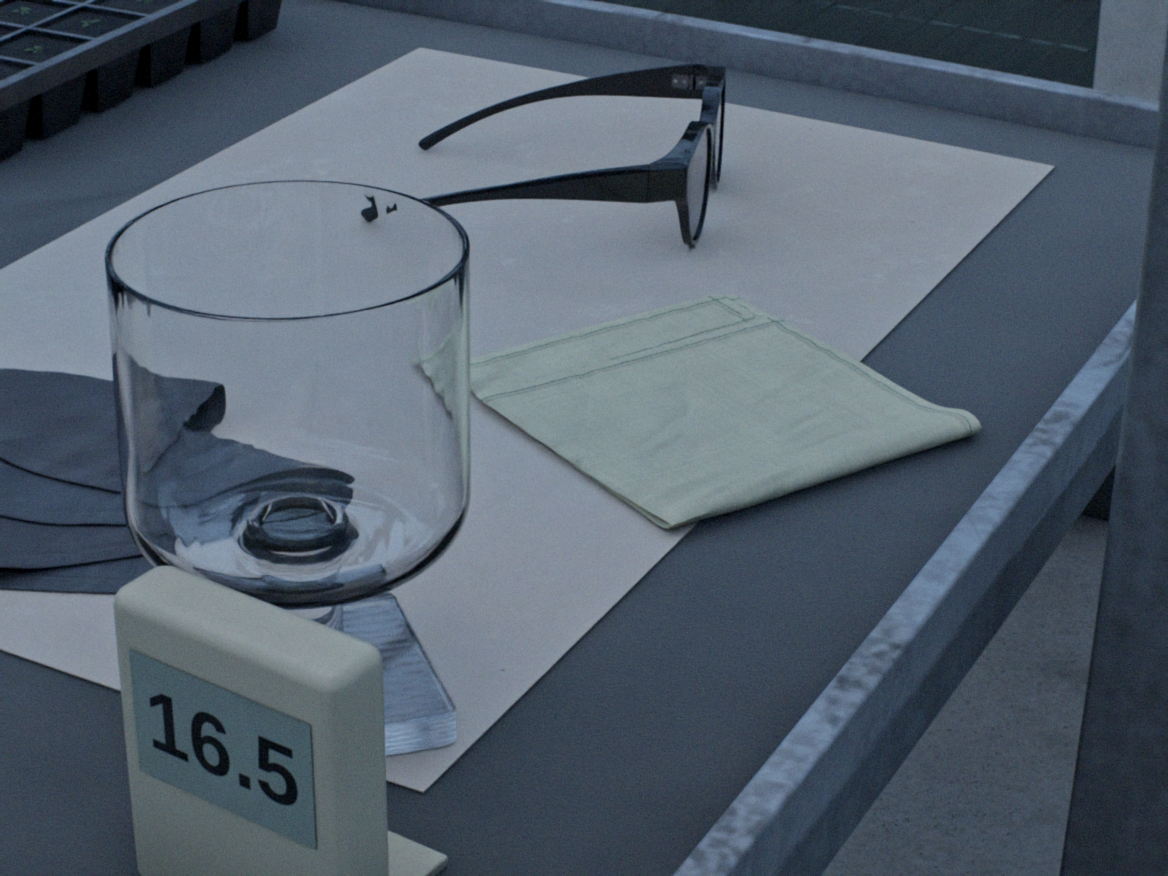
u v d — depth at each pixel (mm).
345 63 1385
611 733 786
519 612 849
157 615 656
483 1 1447
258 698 644
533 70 1374
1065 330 1074
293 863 662
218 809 672
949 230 1172
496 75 1365
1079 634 2393
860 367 1023
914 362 1041
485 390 999
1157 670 905
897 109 1332
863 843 2081
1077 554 2536
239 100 1326
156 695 667
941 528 911
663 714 796
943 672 847
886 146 1275
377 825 661
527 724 790
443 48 1412
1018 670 2332
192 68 1375
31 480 919
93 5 1321
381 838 665
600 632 841
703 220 1163
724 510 909
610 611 854
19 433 948
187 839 685
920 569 883
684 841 734
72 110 1275
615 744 780
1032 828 2102
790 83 1367
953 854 2068
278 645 640
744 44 1379
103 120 1296
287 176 1220
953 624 843
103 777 757
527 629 840
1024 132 1304
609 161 1246
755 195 1207
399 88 1343
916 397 1001
